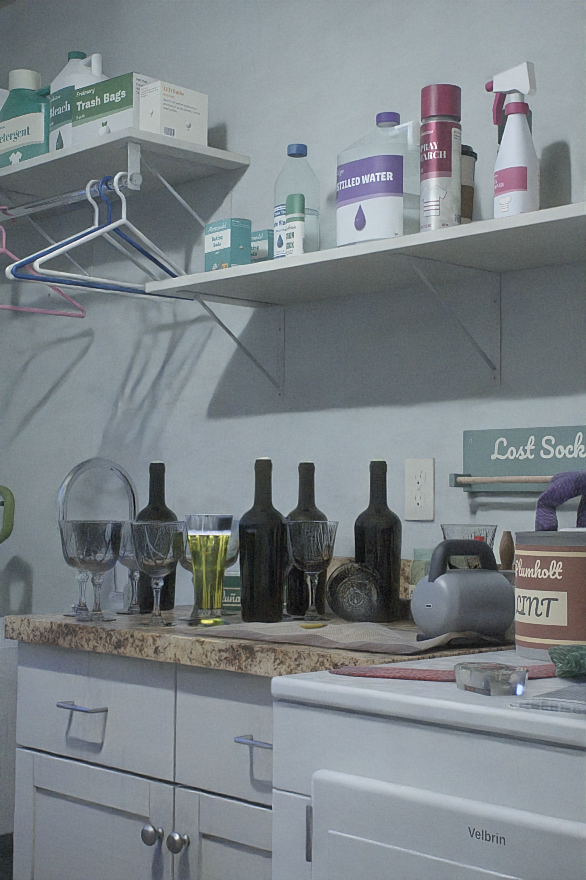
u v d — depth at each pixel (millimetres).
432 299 2499
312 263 2304
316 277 2446
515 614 1827
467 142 2454
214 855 2017
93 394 3264
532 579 1780
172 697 2092
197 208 3005
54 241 3411
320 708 1532
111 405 3209
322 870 1473
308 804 1537
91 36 3327
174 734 2088
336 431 2665
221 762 2003
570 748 1293
